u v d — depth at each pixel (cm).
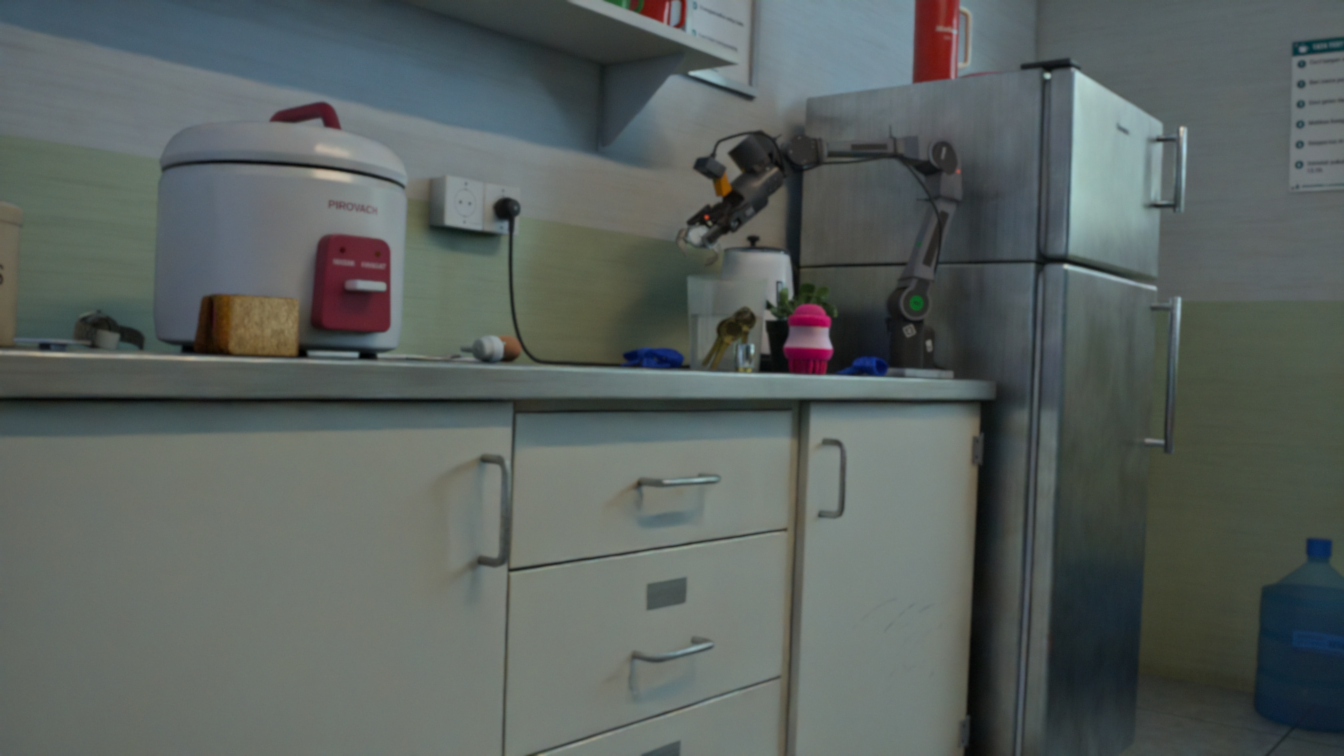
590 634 142.5
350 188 122.3
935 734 211.8
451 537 122.8
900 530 198.1
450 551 122.8
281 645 107.5
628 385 139.7
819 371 180.5
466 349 160.0
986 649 226.2
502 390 124.2
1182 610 335.2
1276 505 319.5
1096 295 229.0
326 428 110.5
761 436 168.7
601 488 143.0
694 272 236.7
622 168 219.0
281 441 106.8
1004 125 225.2
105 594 94.5
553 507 136.8
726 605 163.7
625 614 147.3
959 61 324.1
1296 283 317.0
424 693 120.7
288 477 107.5
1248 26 325.2
